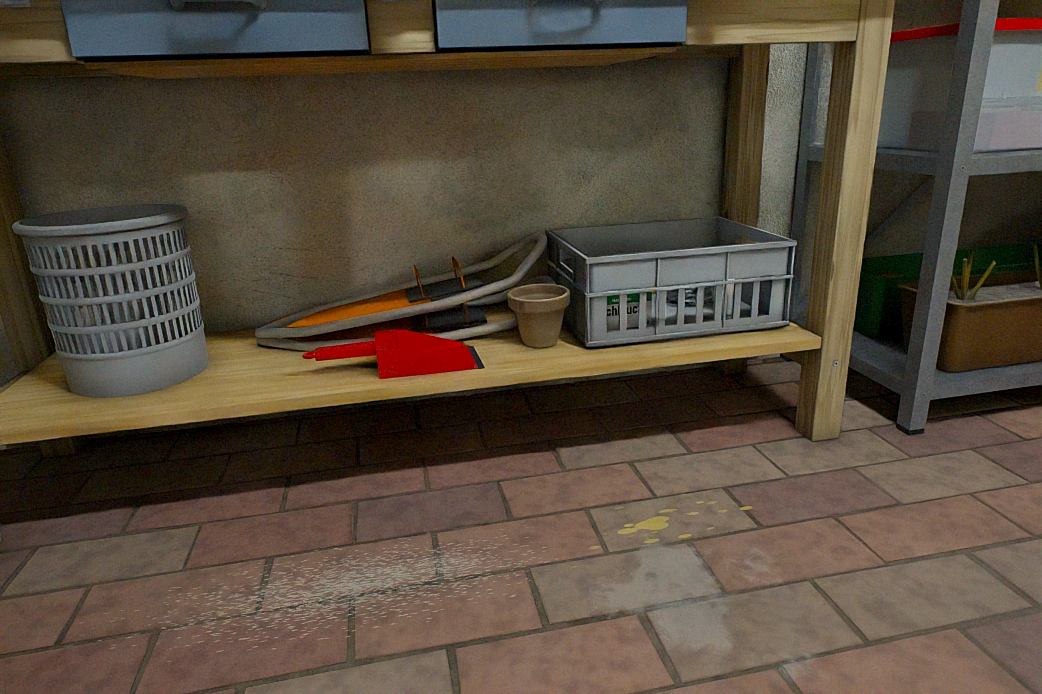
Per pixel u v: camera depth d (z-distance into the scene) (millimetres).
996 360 1356
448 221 1464
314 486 1230
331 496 1196
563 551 1026
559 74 1414
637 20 984
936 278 1220
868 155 1145
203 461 1335
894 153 1293
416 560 1019
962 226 1741
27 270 1270
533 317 1213
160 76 1131
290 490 1221
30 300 1274
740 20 1033
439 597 940
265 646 866
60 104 1255
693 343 1244
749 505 1121
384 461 1310
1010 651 812
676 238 1504
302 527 1111
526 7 948
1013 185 1737
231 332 1413
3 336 1358
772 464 1245
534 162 1465
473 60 1046
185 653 860
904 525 1054
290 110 1334
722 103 1509
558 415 1469
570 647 845
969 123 1135
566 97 1435
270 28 892
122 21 856
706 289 1441
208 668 836
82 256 1027
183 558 1046
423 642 863
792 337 1254
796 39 1060
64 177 1294
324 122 1356
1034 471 1185
